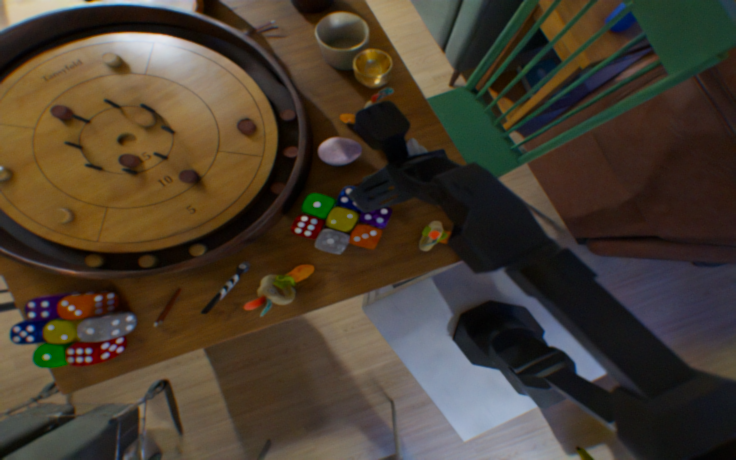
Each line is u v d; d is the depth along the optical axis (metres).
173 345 0.415
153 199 0.403
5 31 0.398
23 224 0.398
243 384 1.124
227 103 0.414
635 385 0.148
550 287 0.166
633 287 1.171
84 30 0.435
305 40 0.449
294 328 1.141
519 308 0.536
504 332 0.460
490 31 0.865
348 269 0.426
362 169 0.437
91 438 0.830
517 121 1.009
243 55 0.437
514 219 0.176
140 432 1.107
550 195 1.096
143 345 0.415
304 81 0.445
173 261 0.415
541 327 0.534
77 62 0.415
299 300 0.422
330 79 0.445
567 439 1.127
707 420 0.135
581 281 0.165
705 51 0.344
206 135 0.410
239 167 0.408
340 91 0.444
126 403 1.006
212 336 0.417
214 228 0.402
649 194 0.724
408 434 1.120
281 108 0.433
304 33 0.450
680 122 0.556
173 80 0.415
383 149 0.246
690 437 0.134
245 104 0.414
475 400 0.532
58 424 0.940
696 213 0.629
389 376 1.134
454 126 0.737
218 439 1.109
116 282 0.420
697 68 0.359
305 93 0.443
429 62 1.224
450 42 0.977
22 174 0.403
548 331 0.542
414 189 0.232
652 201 0.728
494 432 1.125
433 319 0.541
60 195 0.402
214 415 1.115
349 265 0.426
